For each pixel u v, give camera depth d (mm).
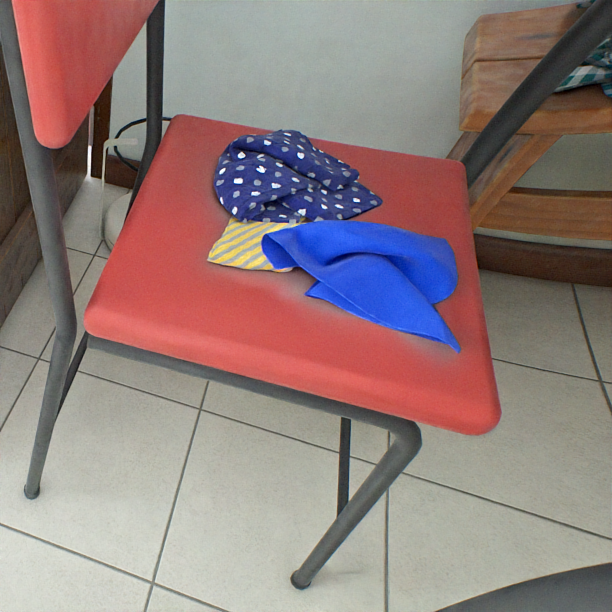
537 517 907
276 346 488
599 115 775
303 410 1015
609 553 884
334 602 811
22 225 1023
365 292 515
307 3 1017
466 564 854
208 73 1158
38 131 377
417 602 817
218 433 979
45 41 329
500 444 985
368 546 863
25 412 993
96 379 1044
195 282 535
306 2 1016
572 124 784
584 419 1025
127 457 943
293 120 1169
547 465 965
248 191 584
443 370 477
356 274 521
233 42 1099
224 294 526
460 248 576
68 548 845
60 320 530
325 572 837
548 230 1011
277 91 1138
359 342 494
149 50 672
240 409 1012
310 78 1100
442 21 987
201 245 569
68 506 886
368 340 496
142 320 504
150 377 1050
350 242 533
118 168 1387
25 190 1036
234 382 520
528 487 938
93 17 379
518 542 881
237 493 910
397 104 1086
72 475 920
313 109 1140
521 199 984
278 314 512
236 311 513
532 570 857
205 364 508
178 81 1191
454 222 602
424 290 534
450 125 1087
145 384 1040
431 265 524
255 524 879
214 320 505
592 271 1210
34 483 845
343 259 556
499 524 896
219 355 493
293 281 540
